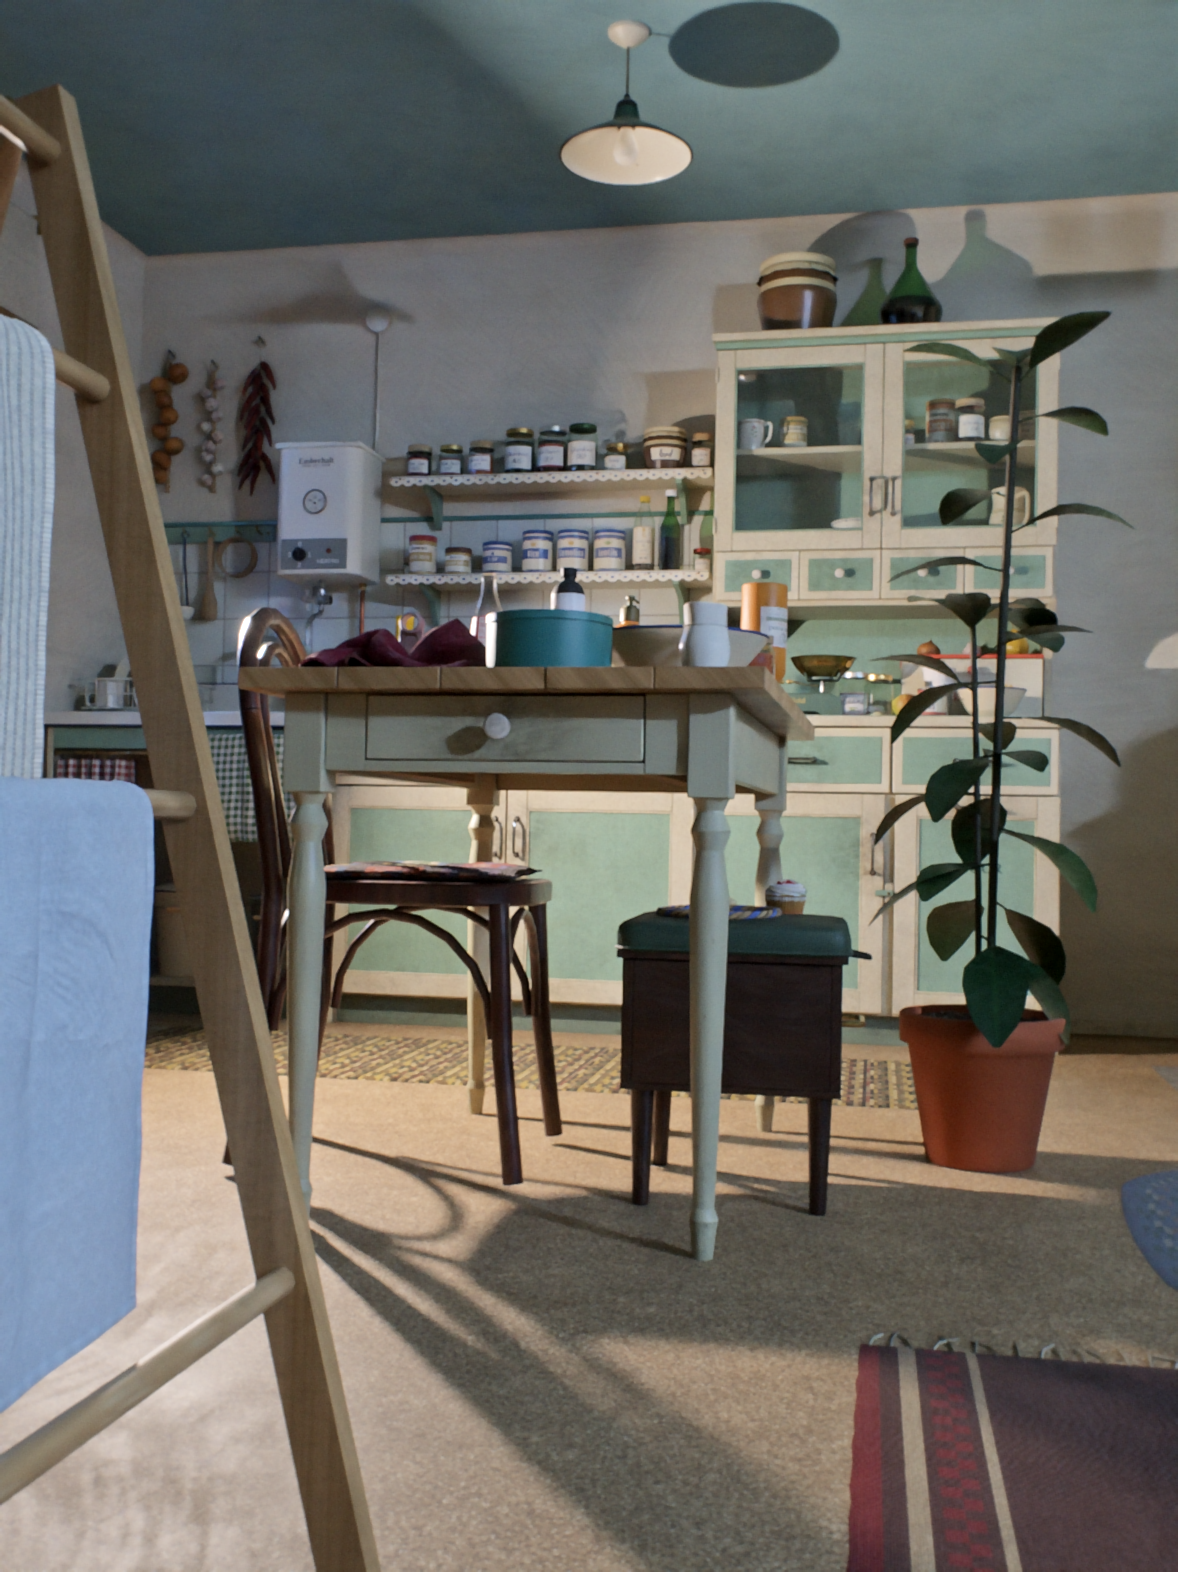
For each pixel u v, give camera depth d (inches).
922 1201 89.92
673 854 158.45
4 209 35.12
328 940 104.44
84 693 177.43
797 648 177.85
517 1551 45.17
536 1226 82.39
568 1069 136.05
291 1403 31.63
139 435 33.52
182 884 32.50
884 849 156.99
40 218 33.71
